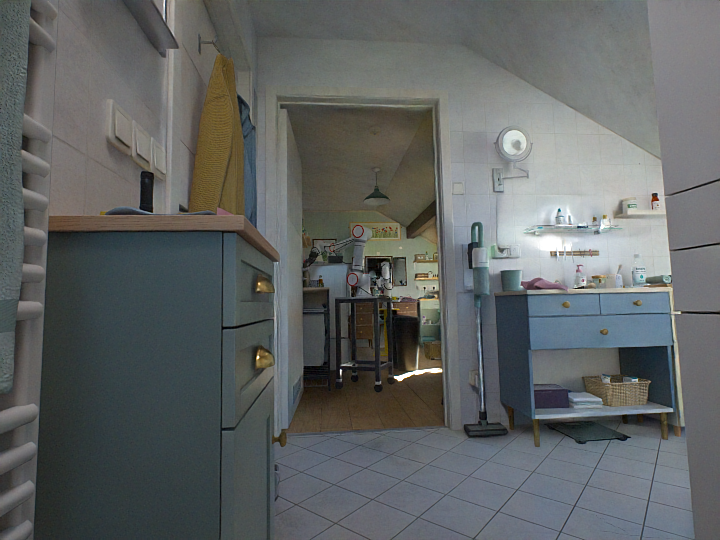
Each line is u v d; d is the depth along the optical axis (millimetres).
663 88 999
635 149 2565
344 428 2362
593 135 2546
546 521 1326
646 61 2019
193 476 531
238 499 559
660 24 1005
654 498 1463
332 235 6875
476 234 2417
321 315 3506
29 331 421
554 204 2480
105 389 530
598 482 1599
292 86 2379
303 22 2297
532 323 1998
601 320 2033
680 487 1543
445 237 2383
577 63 2231
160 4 954
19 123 386
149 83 906
